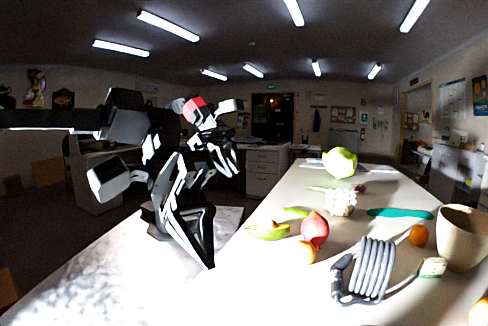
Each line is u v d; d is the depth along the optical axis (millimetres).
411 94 5376
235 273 365
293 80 6785
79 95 3603
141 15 1929
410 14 1506
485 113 1427
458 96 2079
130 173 213
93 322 253
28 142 2489
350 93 6200
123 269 449
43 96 2679
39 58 2118
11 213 1467
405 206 634
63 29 1658
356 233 494
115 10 1747
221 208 910
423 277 274
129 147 2433
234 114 7818
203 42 3418
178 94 7266
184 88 7551
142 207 758
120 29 2306
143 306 341
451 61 2082
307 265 368
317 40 3186
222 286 327
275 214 636
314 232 430
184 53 3955
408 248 386
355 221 563
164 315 245
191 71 5595
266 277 354
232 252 436
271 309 274
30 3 749
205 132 442
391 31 2215
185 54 4028
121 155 2874
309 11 2192
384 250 261
